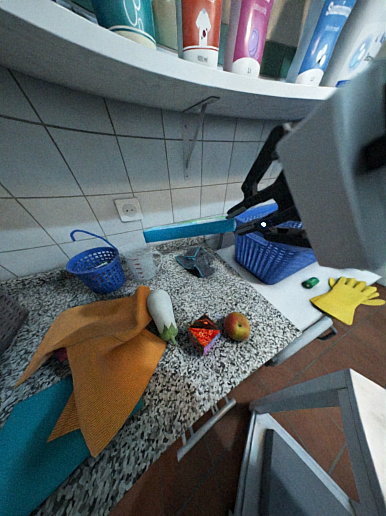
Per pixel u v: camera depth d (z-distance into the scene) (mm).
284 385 996
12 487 237
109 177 455
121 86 299
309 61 429
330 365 1098
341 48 470
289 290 590
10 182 385
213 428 849
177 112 444
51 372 339
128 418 274
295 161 77
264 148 134
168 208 602
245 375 328
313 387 419
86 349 299
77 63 246
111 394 274
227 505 714
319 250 95
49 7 193
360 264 82
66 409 286
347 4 404
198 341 328
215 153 562
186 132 480
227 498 723
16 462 257
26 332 410
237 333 354
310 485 616
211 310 458
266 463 667
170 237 214
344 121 61
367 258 78
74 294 508
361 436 277
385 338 1275
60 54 233
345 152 64
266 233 181
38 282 533
